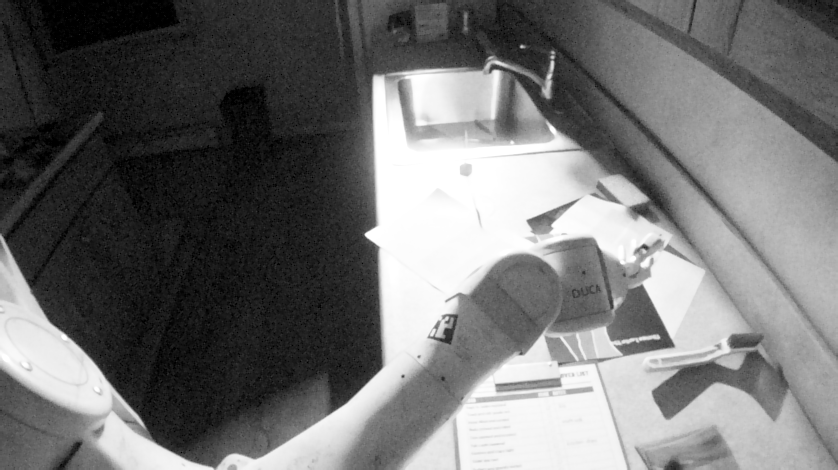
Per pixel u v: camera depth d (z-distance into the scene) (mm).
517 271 407
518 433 581
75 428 176
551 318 403
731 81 337
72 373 198
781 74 260
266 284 2088
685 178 851
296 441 374
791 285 602
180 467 267
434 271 829
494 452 562
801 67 241
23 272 1113
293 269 2159
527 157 1118
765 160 639
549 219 924
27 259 1136
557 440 568
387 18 2016
